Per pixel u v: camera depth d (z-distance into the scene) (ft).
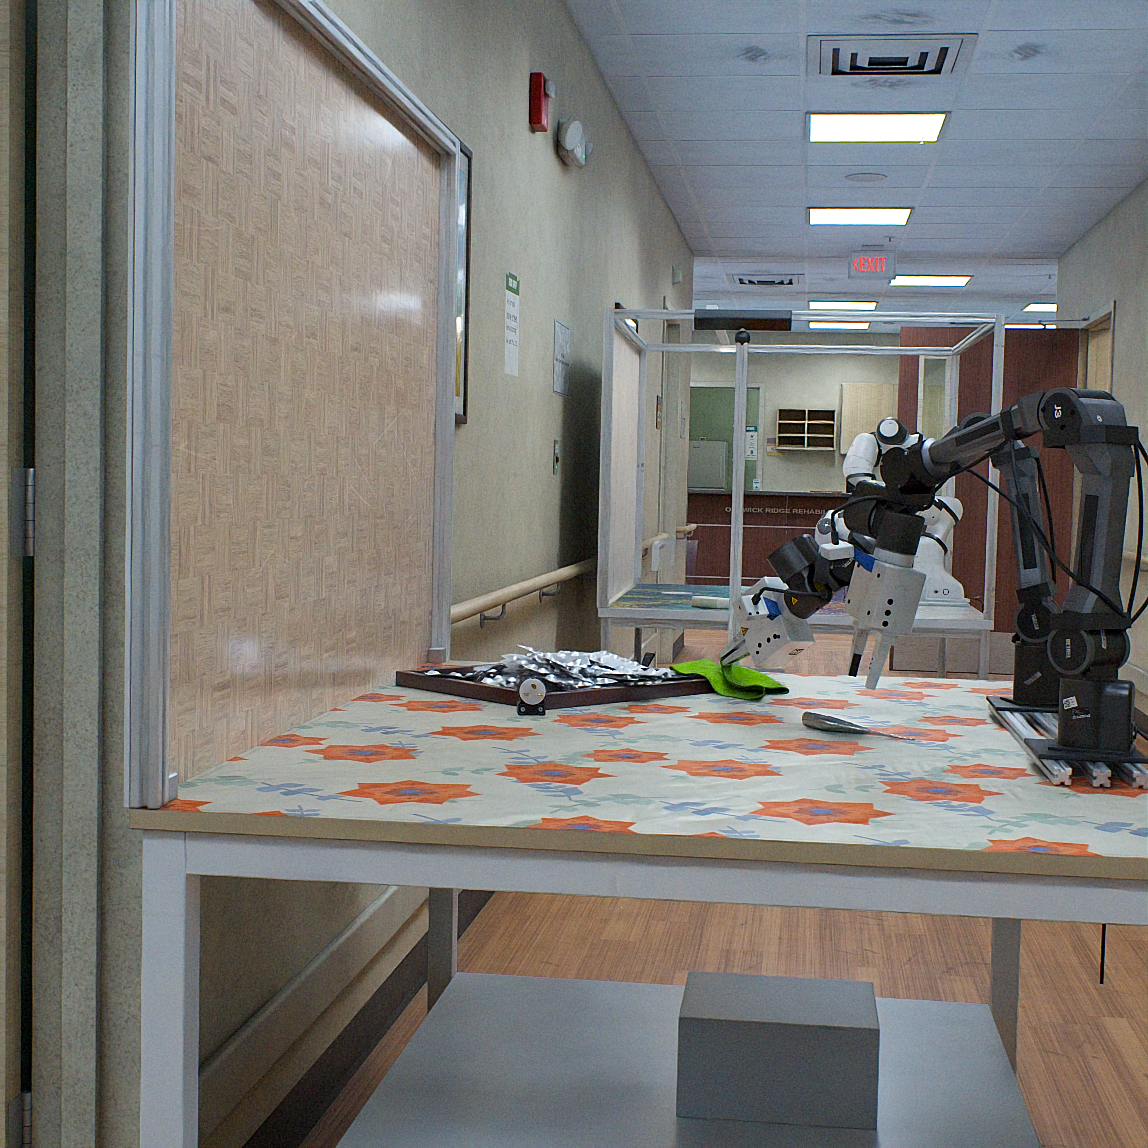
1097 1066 11.079
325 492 7.711
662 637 34.958
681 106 22.944
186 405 5.926
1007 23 18.474
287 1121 9.309
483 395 14.283
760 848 5.271
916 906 5.253
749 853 5.276
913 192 29.224
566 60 18.330
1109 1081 10.803
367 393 8.407
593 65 20.503
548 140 17.283
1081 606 6.580
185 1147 5.626
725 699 8.642
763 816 5.631
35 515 7.229
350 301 8.038
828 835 5.351
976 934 14.285
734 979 8.573
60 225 7.145
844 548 7.366
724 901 5.327
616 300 23.627
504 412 15.284
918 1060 8.847
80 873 7.233
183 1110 5.596
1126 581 28.070
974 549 33.868
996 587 33.850
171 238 5.477
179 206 5.802
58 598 7.235
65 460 7.143
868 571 7.467
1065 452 33.533
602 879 5.372
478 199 13.818
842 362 56.491
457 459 13.311
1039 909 5.207
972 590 33.916
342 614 8.066
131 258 5.421
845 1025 7.884
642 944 13.736
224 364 6.305
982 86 21.397
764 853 5.270
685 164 27.137
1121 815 5.796
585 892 5.381
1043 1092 10.578
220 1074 8.014
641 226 26.673
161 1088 5.594
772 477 57.001
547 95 16.240
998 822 5.624
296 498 7.266
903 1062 8.811
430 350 9.810
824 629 18.334
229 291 6.335
